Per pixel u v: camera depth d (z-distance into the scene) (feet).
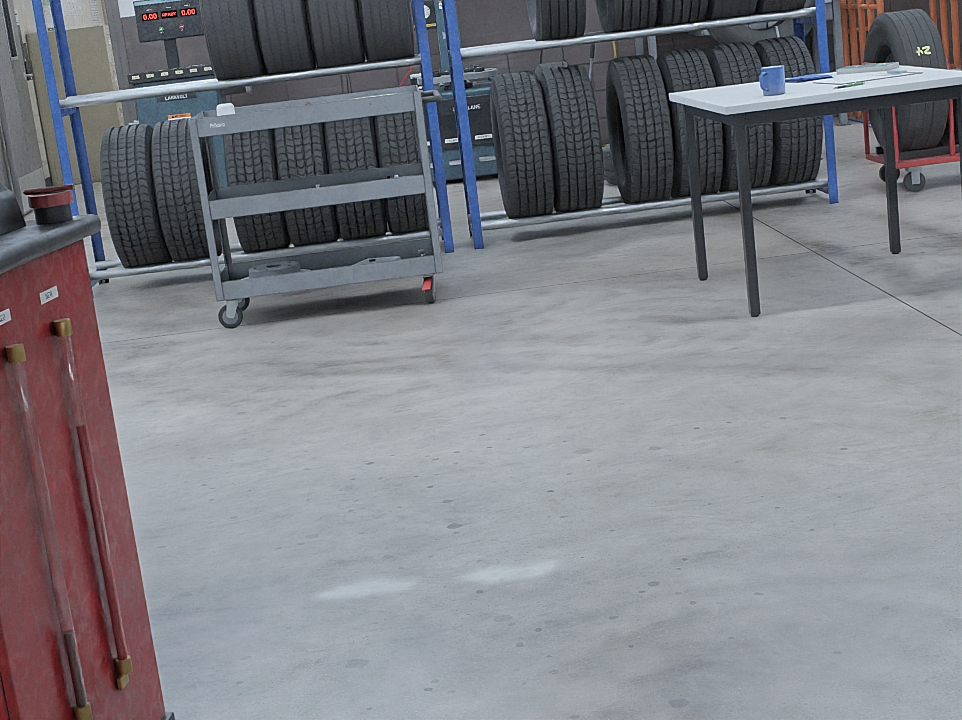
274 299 23.409
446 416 15.698
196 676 10.146
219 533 12.942
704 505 12.192
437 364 17.977
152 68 38.178
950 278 19.201
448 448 14.576
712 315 18.767
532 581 11.064
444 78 34.728
